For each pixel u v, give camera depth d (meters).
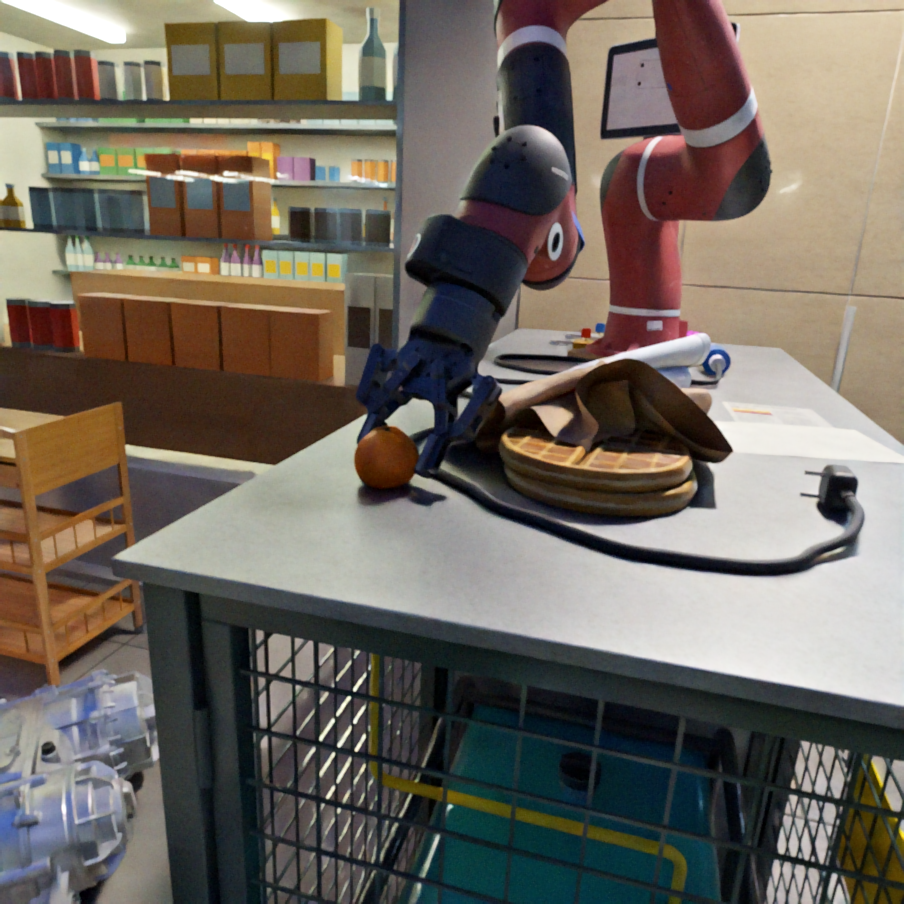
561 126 0.816
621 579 0.470
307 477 0.637
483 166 0.645
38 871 1.246
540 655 0.398
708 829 0.933
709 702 0.410
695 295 1.776
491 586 0.452
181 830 0.549
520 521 0.560
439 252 0.621
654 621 0.419
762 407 1.021
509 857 0.498
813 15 1.554
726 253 1.730
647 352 0.907
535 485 0.600
